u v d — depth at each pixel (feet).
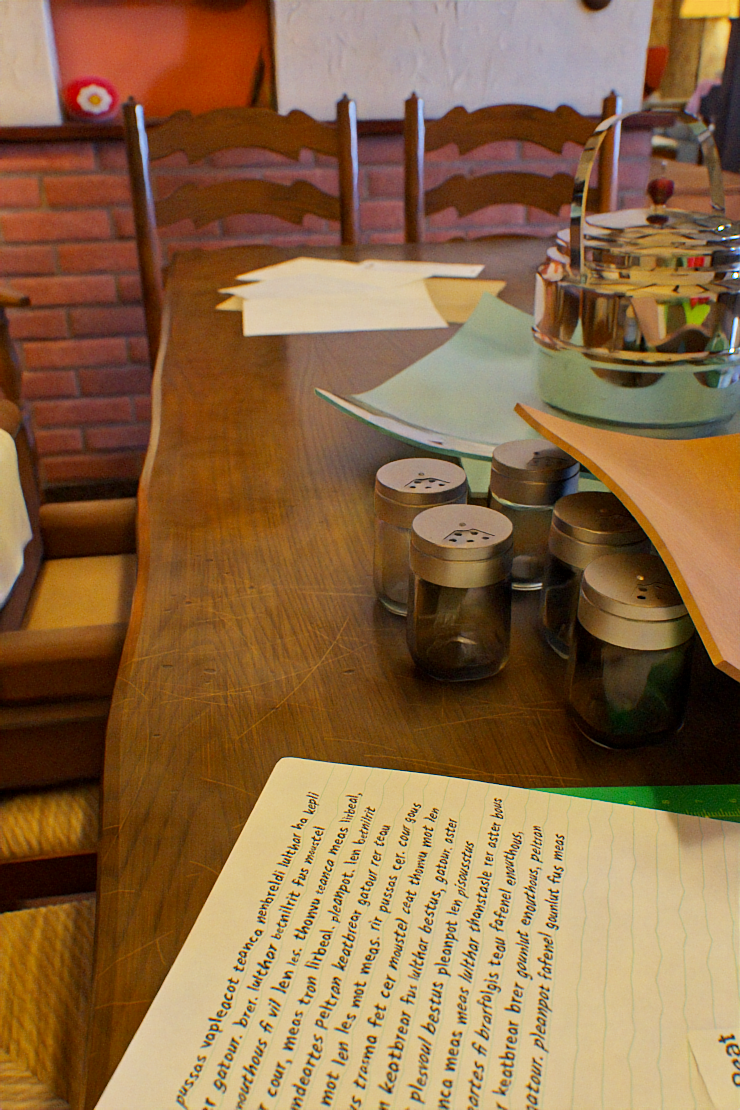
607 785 1.208
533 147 6.804
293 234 6.801
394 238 6.923
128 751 1.273
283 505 1.966
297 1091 0.847
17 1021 2.069
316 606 1.605
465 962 0.960
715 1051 0.871
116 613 2.893
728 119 20.819
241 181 5.268
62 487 7.335
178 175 6.493
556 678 1.415
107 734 1.319
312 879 1.066
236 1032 0.902
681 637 1.184
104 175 6.413
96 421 7.160
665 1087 0.843
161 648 1.494
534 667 1.441
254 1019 0.913
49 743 2.580
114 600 2.962
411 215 5.484
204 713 1.346
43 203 6.427
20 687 2.485
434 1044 0.881
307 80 6.423
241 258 4.366
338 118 5.175
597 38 6.618
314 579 1.688
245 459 2.192
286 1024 0.907
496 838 1.112
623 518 1.373
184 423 2.409
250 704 1.364
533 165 6.865
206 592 1.649
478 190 5.563
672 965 0.956
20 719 2.537
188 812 1.170
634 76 6.775
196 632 1.535
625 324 1.994
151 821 1.156
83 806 2.618
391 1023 0.901
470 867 1.072
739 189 7.698
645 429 2.106
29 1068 1.993
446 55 6.497
